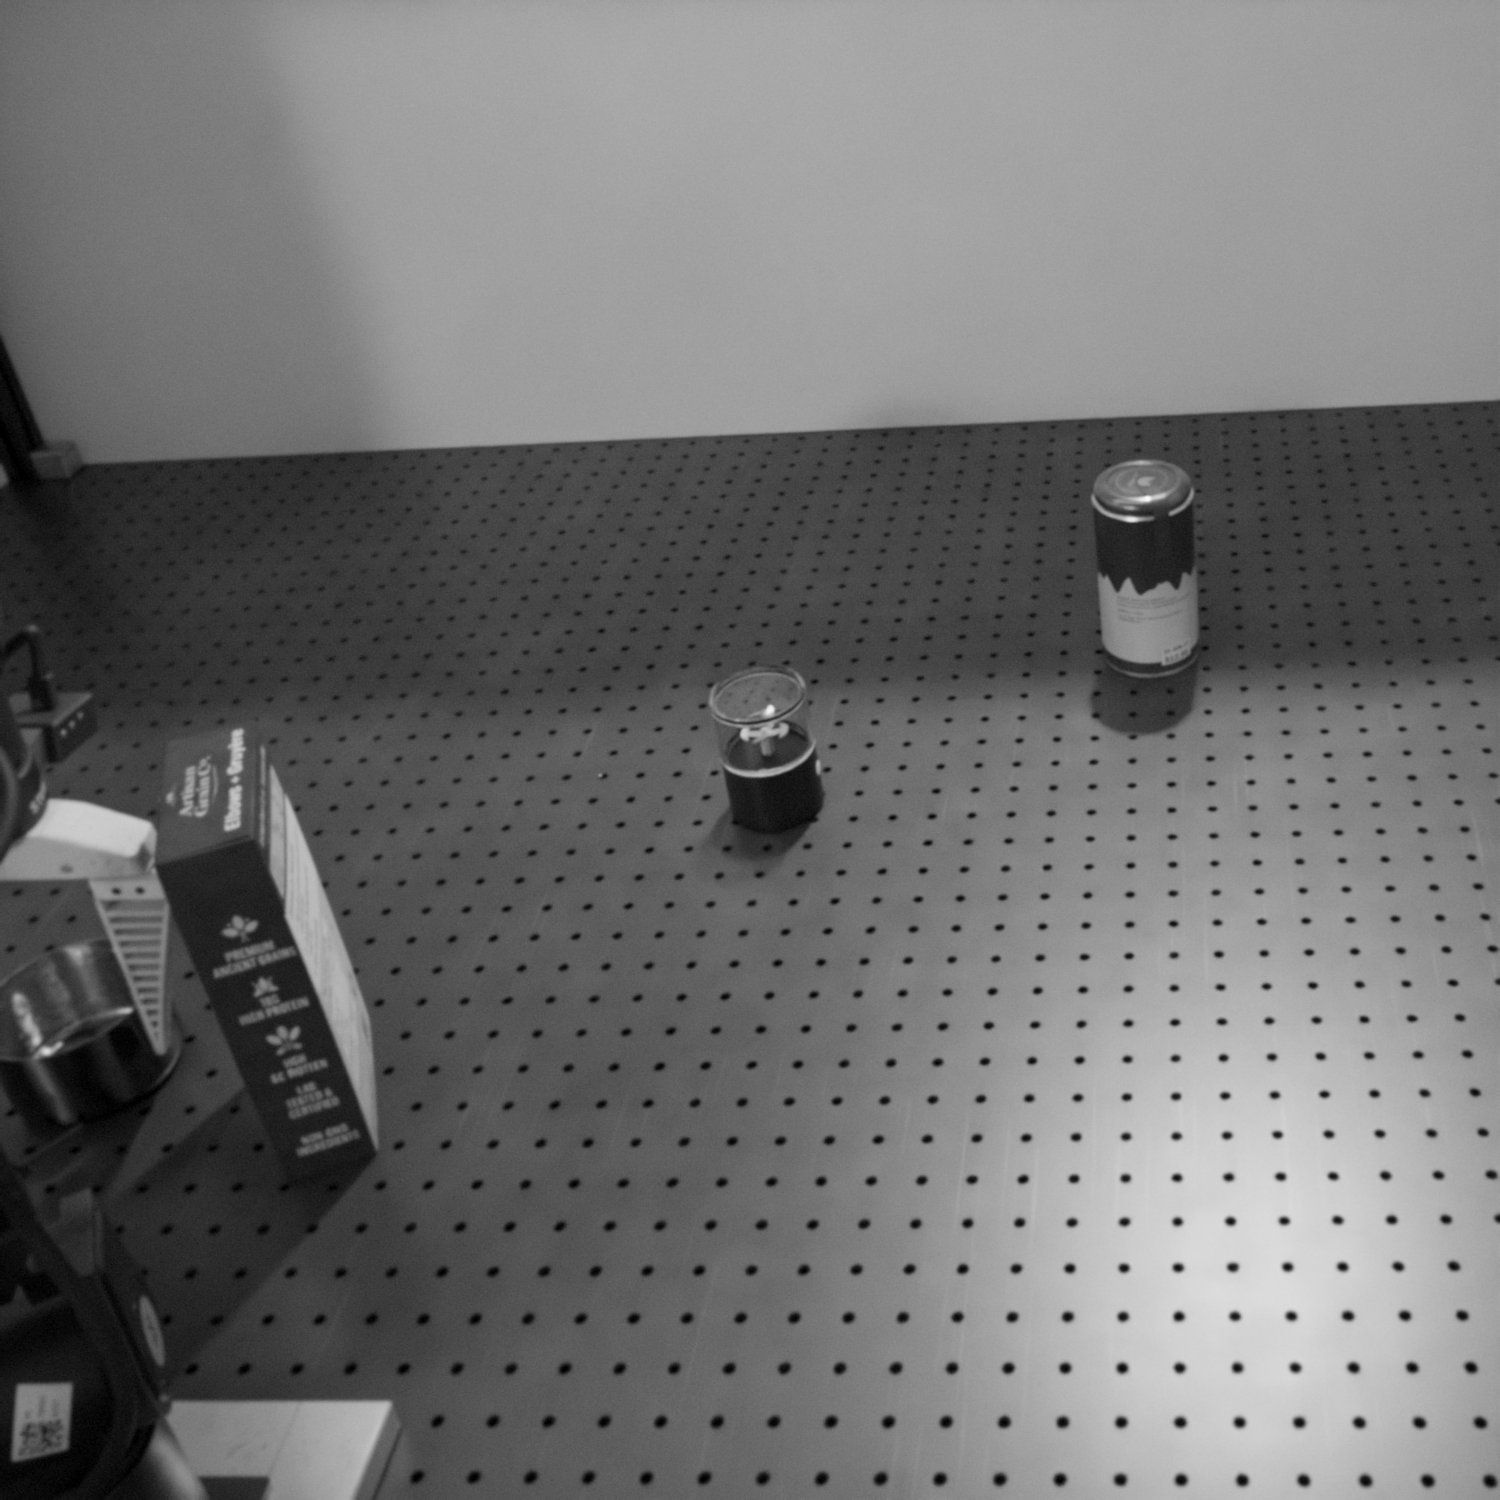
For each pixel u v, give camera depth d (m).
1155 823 1.092
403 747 1.222
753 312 1.540
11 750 0.843
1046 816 1.106
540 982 1.013
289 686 1.300
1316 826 1.078
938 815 1.115
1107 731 1.177
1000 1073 0.928
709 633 1.319
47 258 1.548
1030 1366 0.781
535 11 1.416
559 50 1.431
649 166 1.477
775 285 1.526
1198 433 1.538
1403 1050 0.921
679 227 1.503
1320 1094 0.903
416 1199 0.886
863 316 1.537
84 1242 0.629
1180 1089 0.909
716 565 1.404
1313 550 1.355
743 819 1.113
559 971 1.019
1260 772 1.128
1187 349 1.537
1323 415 1.549
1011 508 1.448
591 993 1.002
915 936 1.022
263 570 1.453
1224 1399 0.761
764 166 1.472
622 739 1.211
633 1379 0.790
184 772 0.854
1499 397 1.546
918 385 1.568
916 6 1.399
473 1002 1.003
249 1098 0.953
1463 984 0.957
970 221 1.488
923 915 1.037
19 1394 0.623
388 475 1.586
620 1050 0.962
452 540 1.473
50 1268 0.602
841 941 1.023
